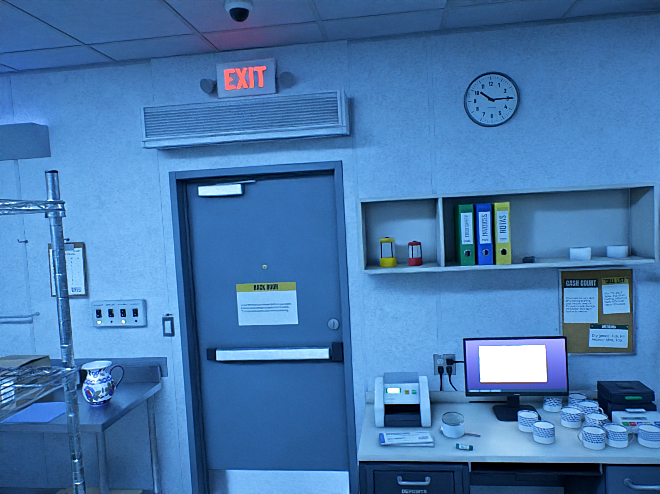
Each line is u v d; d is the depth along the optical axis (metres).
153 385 2.934
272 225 2.978
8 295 3.110
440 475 2.173
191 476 3.035
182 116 2.671
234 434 3.104
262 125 2.617
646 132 2.595
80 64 2.932
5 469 3.202
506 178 2.697
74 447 1.102
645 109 2.588
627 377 2.695
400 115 2.741
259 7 2.271
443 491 2.177
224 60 2.838
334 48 2.758
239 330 3.051
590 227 2.651
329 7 2.311
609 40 2.585
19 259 3.083
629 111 2.598
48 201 1.033
